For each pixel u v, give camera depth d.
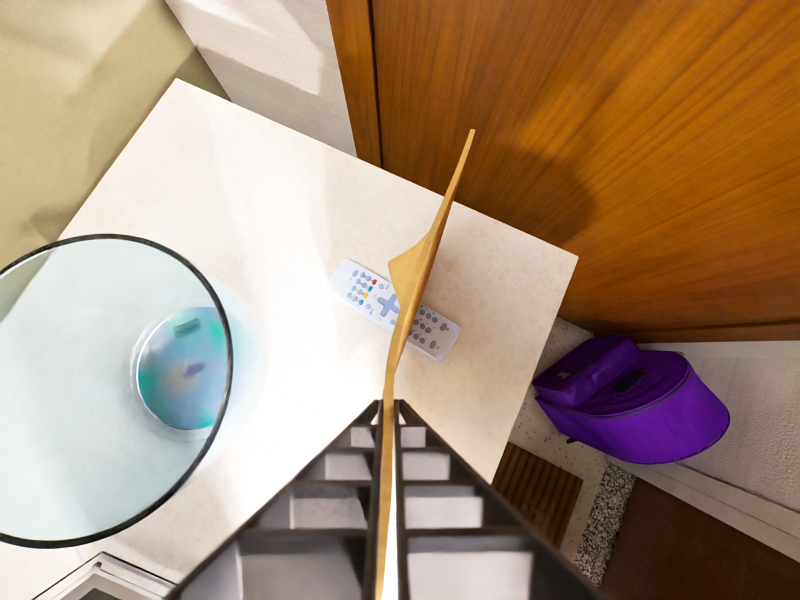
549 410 1.014
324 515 0.074
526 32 0.335
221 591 0.055
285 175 0.439
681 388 0.683
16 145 0.478
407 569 0.051
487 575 0.060
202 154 0.445
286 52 0.549
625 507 1.020
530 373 0.389
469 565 0.060
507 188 0.592
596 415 0.770
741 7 0.248
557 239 0.672
